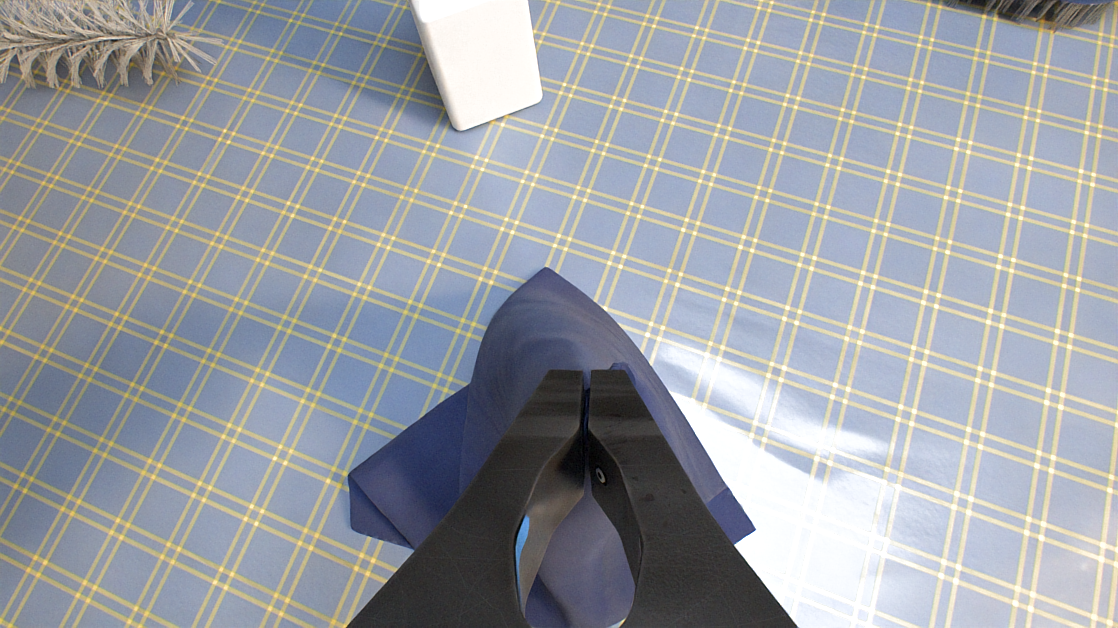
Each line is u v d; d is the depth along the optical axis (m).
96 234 0.381
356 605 0.304
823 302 0.332
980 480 0.298
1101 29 0.369
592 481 0.160
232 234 0.373
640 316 0.337
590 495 0.207
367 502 0.314
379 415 0.332
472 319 0.345
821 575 0.291
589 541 0.240
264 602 0.308
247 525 0.320
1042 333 0.317
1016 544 0.289
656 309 0.338
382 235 0.365
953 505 0.296
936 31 0.378
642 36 0.394
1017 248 0.332
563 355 0.202
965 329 0.321
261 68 0.411
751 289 0.337
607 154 0.370
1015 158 0.348
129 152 0.398
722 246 0.346
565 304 0.313
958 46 0.373
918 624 0.282
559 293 0.333
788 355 0.324
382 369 0.340
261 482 0.326
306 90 0.402
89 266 0.375
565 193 0.364
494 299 0.347
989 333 0.319
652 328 0.335
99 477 0.334
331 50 0.410
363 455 0.326
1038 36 0.371
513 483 0.138
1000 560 0.287
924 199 0.345
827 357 0.322
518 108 0.378
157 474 0.332
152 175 0.391
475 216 0.364
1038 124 0.353
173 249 0.374
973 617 0.281
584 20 0.401
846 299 0.331
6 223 0.389
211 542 0.319
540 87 0.371
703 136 0.368
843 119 0.364
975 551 0.289
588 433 0.153
